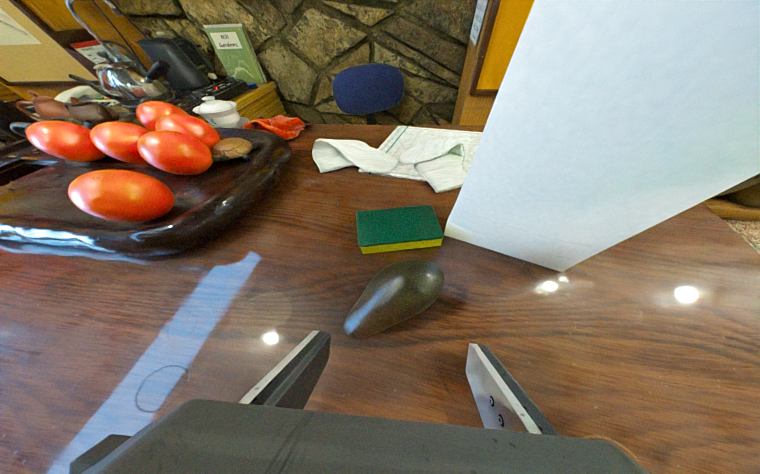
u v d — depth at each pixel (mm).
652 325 214
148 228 257
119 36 856
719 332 208
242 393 189
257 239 308
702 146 108
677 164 118
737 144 103
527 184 168
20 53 784
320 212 342
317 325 225
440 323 223
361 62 929
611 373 190
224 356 209
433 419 173
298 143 502
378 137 509
